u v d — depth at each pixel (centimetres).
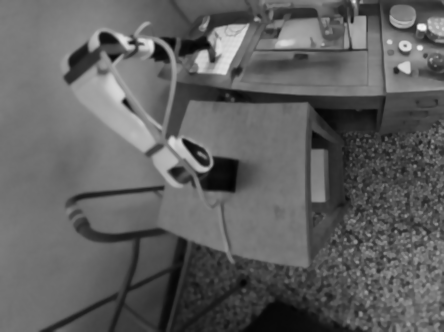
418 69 54.2
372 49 62.4
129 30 47.0
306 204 28.3
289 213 26.0
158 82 63.5
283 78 54.3
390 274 48.5
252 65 57.5
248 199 26.6
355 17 73.3
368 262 53.9
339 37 65.5
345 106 64.7
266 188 29.2
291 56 60.5
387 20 69.5
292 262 18.4
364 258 55.6
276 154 35.1
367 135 108.2
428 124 87.5
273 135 38.3
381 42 64.5
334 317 30.3
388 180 88.1
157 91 61.9
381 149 101.7
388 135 107.9
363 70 56.6
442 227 65.6
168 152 17.3
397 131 97.6
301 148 36.7
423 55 57.4
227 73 54.8
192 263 34.7
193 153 21.2
